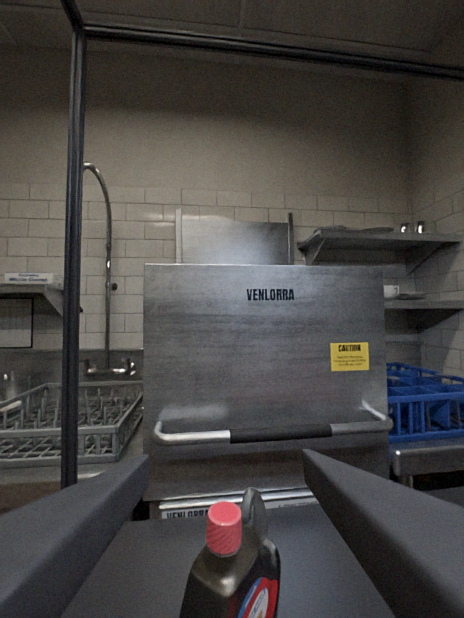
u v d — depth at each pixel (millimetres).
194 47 495
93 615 302
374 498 62
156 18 1232
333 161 1495
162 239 1363
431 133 1394
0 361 1226
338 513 71
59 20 1219
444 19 1225
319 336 657
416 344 1473
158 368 609
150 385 605
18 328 1258
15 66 1321
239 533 240
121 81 1379
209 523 241
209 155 1413
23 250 1283
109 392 1275
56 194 1314
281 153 1461
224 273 638
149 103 1390
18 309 1262
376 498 62
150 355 608
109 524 69
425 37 1311
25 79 1323
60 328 1285
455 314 1270
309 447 640
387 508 57
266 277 649
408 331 1495
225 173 1419
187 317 622
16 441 731
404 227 1329
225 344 629
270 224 1373
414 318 1448
